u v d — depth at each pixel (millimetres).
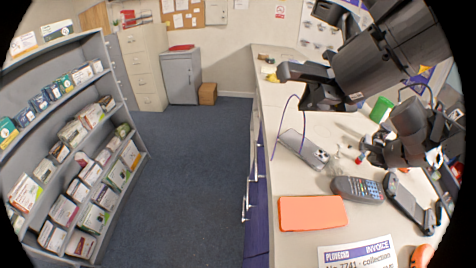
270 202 283
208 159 1532
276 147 381
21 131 276
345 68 100
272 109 525
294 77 118
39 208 413
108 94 969
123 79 1860
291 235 215
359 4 1233
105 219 821
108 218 854
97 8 1517
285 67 109
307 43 1827
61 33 402
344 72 103
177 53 1756
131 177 1177
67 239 436
